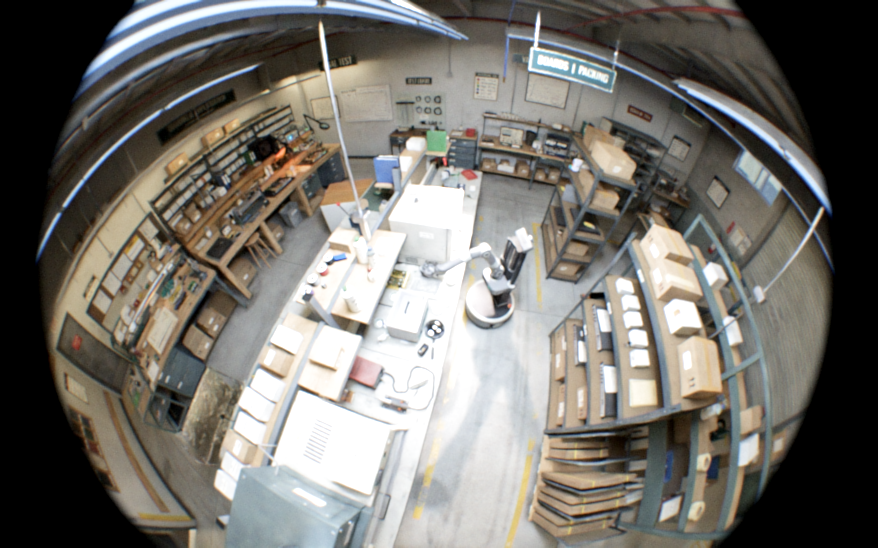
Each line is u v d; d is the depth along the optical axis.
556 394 2.120
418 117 4.695
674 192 3.555
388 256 1.737
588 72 0.988
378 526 0.873
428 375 1.606
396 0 0.631
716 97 0.469
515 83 3.638
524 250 1.708
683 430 0.916
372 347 1.743
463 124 4.635
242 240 2.707
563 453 1.495
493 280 2.296
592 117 3.627
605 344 1.611
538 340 2.647
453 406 2.201
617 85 2.878
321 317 1.341
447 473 1.740
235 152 3.006
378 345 1.755
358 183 3.523
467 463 1.802
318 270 1.580
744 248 1.776
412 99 4.373
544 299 3.021
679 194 3.524
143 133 1.574
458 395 2.277
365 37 3.321
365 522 0.536
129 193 1.690
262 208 3.061
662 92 2.458
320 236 3.887
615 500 0.862
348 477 0.655
